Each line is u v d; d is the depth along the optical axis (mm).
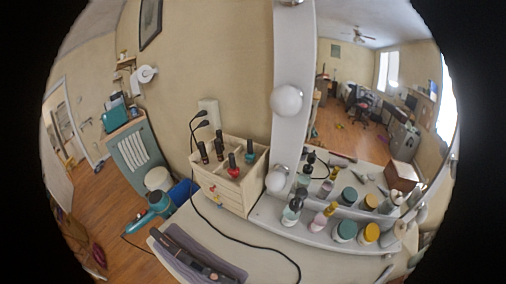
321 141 228
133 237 657
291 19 139
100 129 1406
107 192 993
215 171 301
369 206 213
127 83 1140
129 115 1003
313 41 144
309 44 150
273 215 327
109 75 1289
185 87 487
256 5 204
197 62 388
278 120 249
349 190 235
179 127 685
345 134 194
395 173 146
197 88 451
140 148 911
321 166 252
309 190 302
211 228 323
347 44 122
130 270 331
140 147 909
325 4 99
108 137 633
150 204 306
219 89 399
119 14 549
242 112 398
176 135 766
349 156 206
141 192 999
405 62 65
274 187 259
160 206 316
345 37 117
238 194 276
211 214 365
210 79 397
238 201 297
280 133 261
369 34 89
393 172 150
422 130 78
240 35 271
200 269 179
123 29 667
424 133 75
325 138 220
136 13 413
